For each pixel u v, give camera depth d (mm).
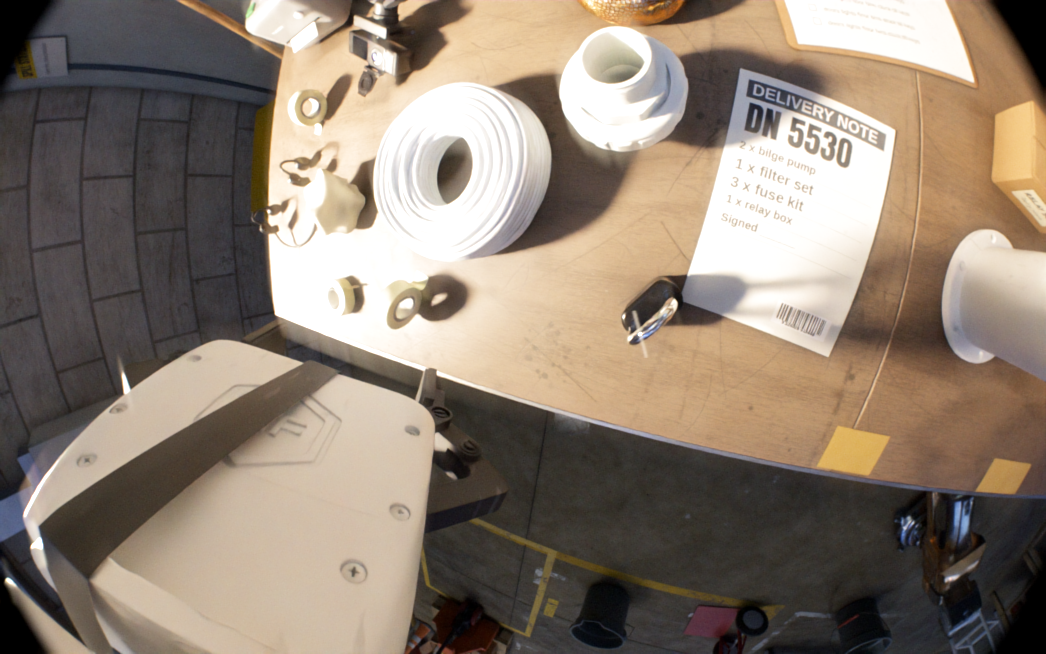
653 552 1342
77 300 498
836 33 124
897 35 92
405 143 258
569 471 1419
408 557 58
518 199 234
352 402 98
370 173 352
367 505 64
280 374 92
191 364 73
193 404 60
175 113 665
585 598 1508
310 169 401
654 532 1313
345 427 85
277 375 91
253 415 64
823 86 150
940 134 105
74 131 325
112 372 652
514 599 1934
